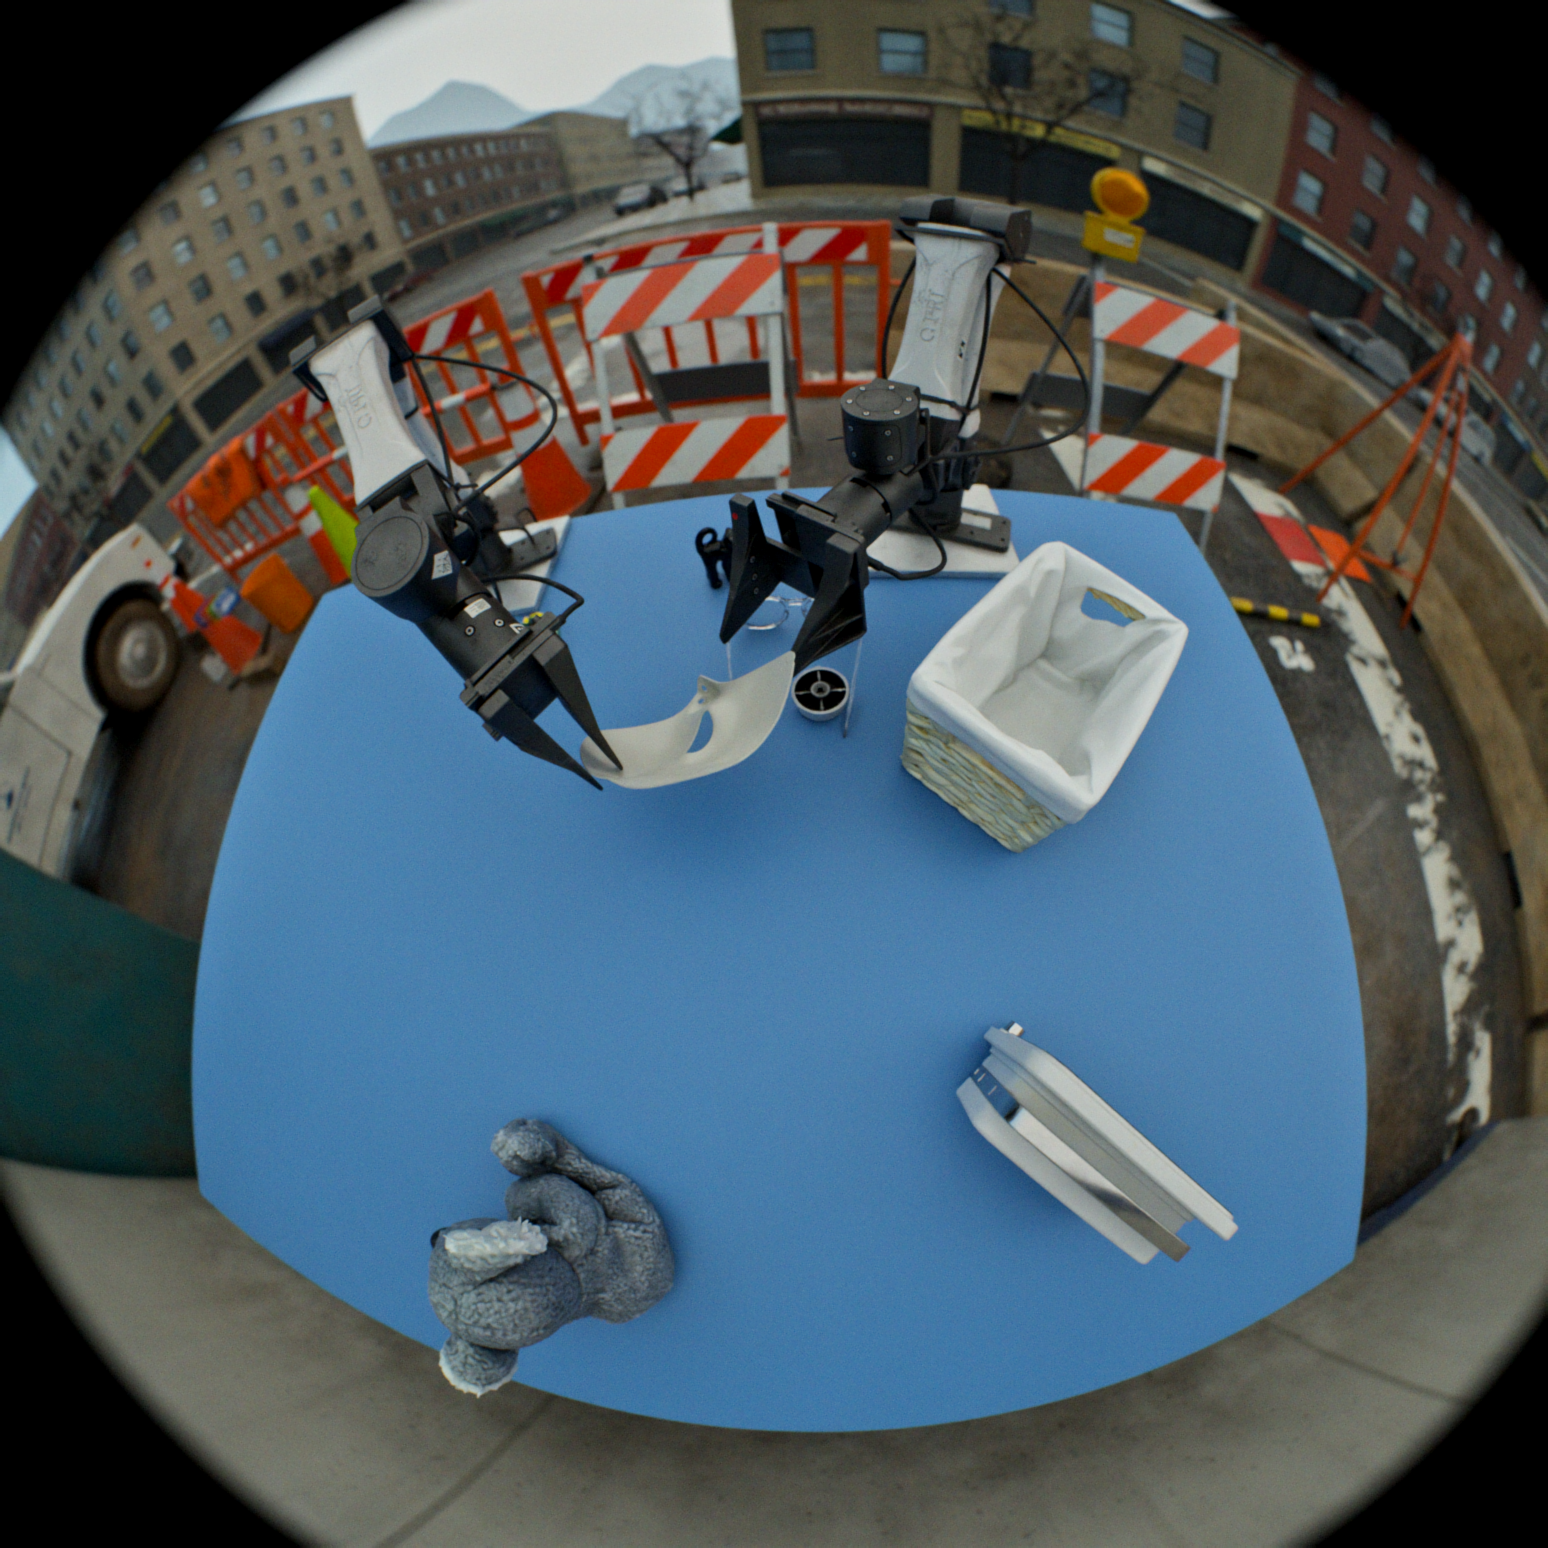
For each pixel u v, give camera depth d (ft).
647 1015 1.358
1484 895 3.321
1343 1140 0.978
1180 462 4.285
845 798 1.584
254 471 5.023
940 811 1.553
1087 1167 0.748
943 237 0.838
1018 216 0.767
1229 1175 1.031
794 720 1.701
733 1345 0.961
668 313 3.613
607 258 4.103
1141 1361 0.802
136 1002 2.207
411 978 1.407
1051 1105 0.872
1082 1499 0.762
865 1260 1.066
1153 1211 0.752
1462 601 4.030
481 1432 1.165
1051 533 2.045
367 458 0.830
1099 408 4.044
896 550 1.946
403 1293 0.945
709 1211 1.137
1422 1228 1.338
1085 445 4.408
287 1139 1.135
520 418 4.873
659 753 1.383
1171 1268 0.938
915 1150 1.185
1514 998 2.588
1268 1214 0.941
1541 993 2.148
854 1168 1.175
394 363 0.905
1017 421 5.897
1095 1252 1.006
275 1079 1.230
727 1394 0.882
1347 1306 1.205
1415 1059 2.830
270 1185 1.037
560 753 1.128
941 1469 1.294
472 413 8.817
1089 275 3.128
